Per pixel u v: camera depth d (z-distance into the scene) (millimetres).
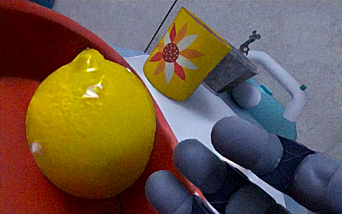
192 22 243
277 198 274
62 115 80
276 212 59
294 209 285
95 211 118
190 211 76
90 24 1086
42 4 1289
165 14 834
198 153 71
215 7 722
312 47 579
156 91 284
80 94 82
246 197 63
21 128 127
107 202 126
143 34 900
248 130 55
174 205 76
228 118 59
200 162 70
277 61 628
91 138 81
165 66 268
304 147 51
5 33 134
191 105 325
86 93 83
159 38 855
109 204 125
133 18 926
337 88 554
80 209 114
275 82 633
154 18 864
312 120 588
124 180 98
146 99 100
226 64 402
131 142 90
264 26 642
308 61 586
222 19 711
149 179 82
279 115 527
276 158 52
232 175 68
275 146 53
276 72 530
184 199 78
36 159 90
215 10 723
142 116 95
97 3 1049
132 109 90
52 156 82
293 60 605
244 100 468
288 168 51
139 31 911
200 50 251
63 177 87
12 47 142
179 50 256
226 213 66
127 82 94
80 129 80
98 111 82
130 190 133
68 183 89
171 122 248
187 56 256
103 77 89
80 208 114
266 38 641
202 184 70
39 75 160
